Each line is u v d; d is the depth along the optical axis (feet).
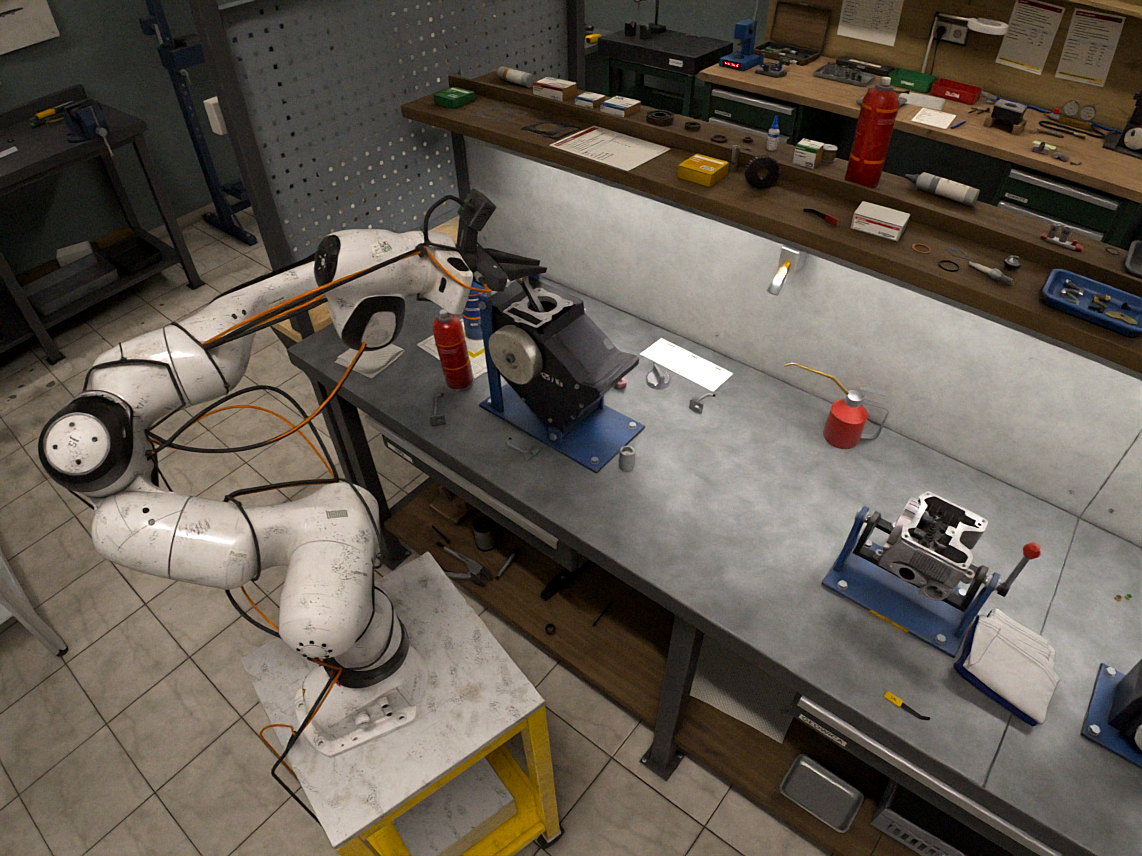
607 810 5.819
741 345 5.325
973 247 3.751
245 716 6.417
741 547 4.175
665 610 6.415
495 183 6.047
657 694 5.830
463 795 4.939
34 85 10.351
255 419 9.419
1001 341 3.998
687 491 4.499
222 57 4.279
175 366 2.789
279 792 5.913
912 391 4.586
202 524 2.740
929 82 10.376
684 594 3.948
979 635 3.602
